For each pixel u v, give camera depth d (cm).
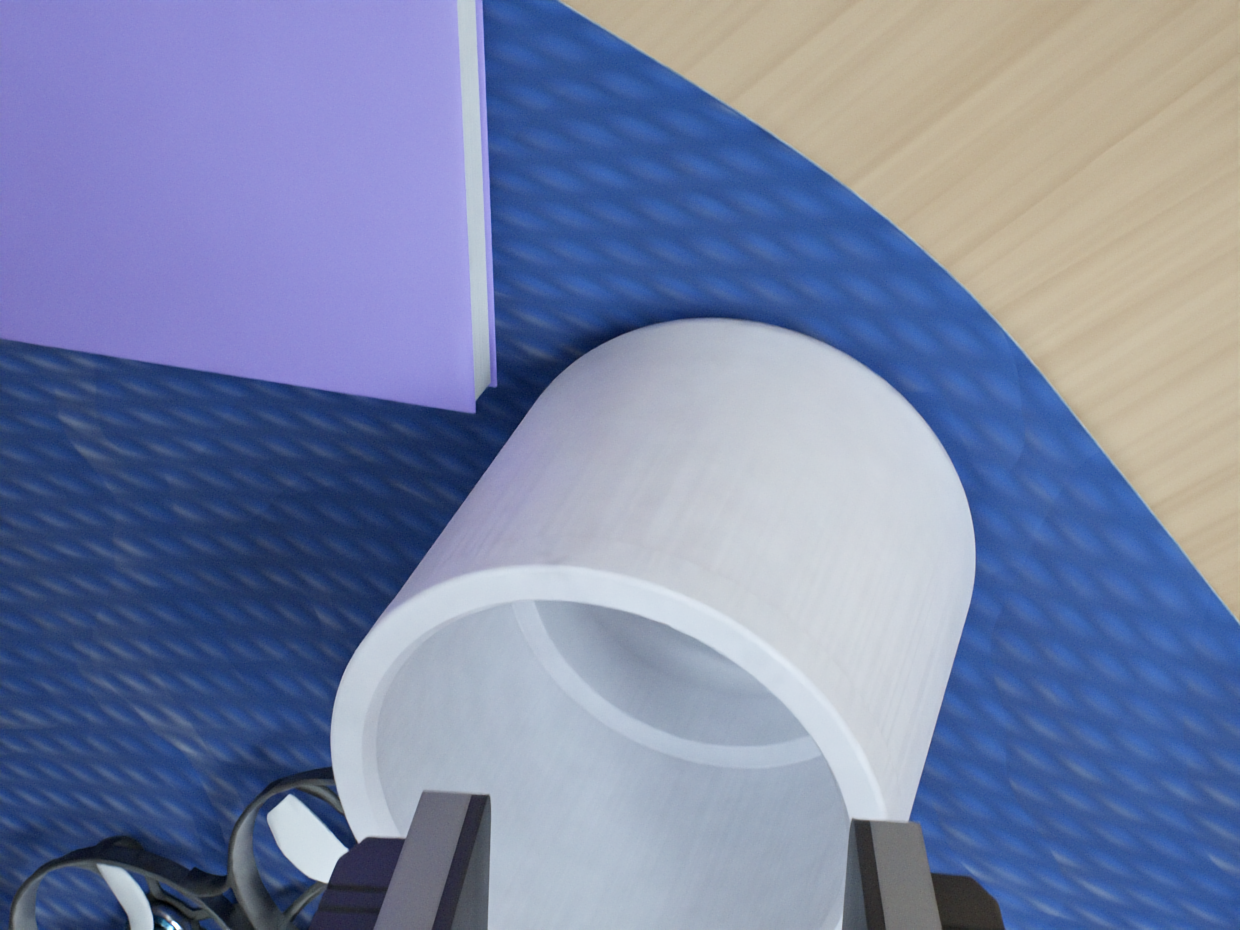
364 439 32.3
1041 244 27.2
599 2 27.4
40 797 39.0
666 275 29.0
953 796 32.2
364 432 32.2
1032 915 33.0
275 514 33.6
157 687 36.5
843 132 27.2
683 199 28.3
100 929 40.4
